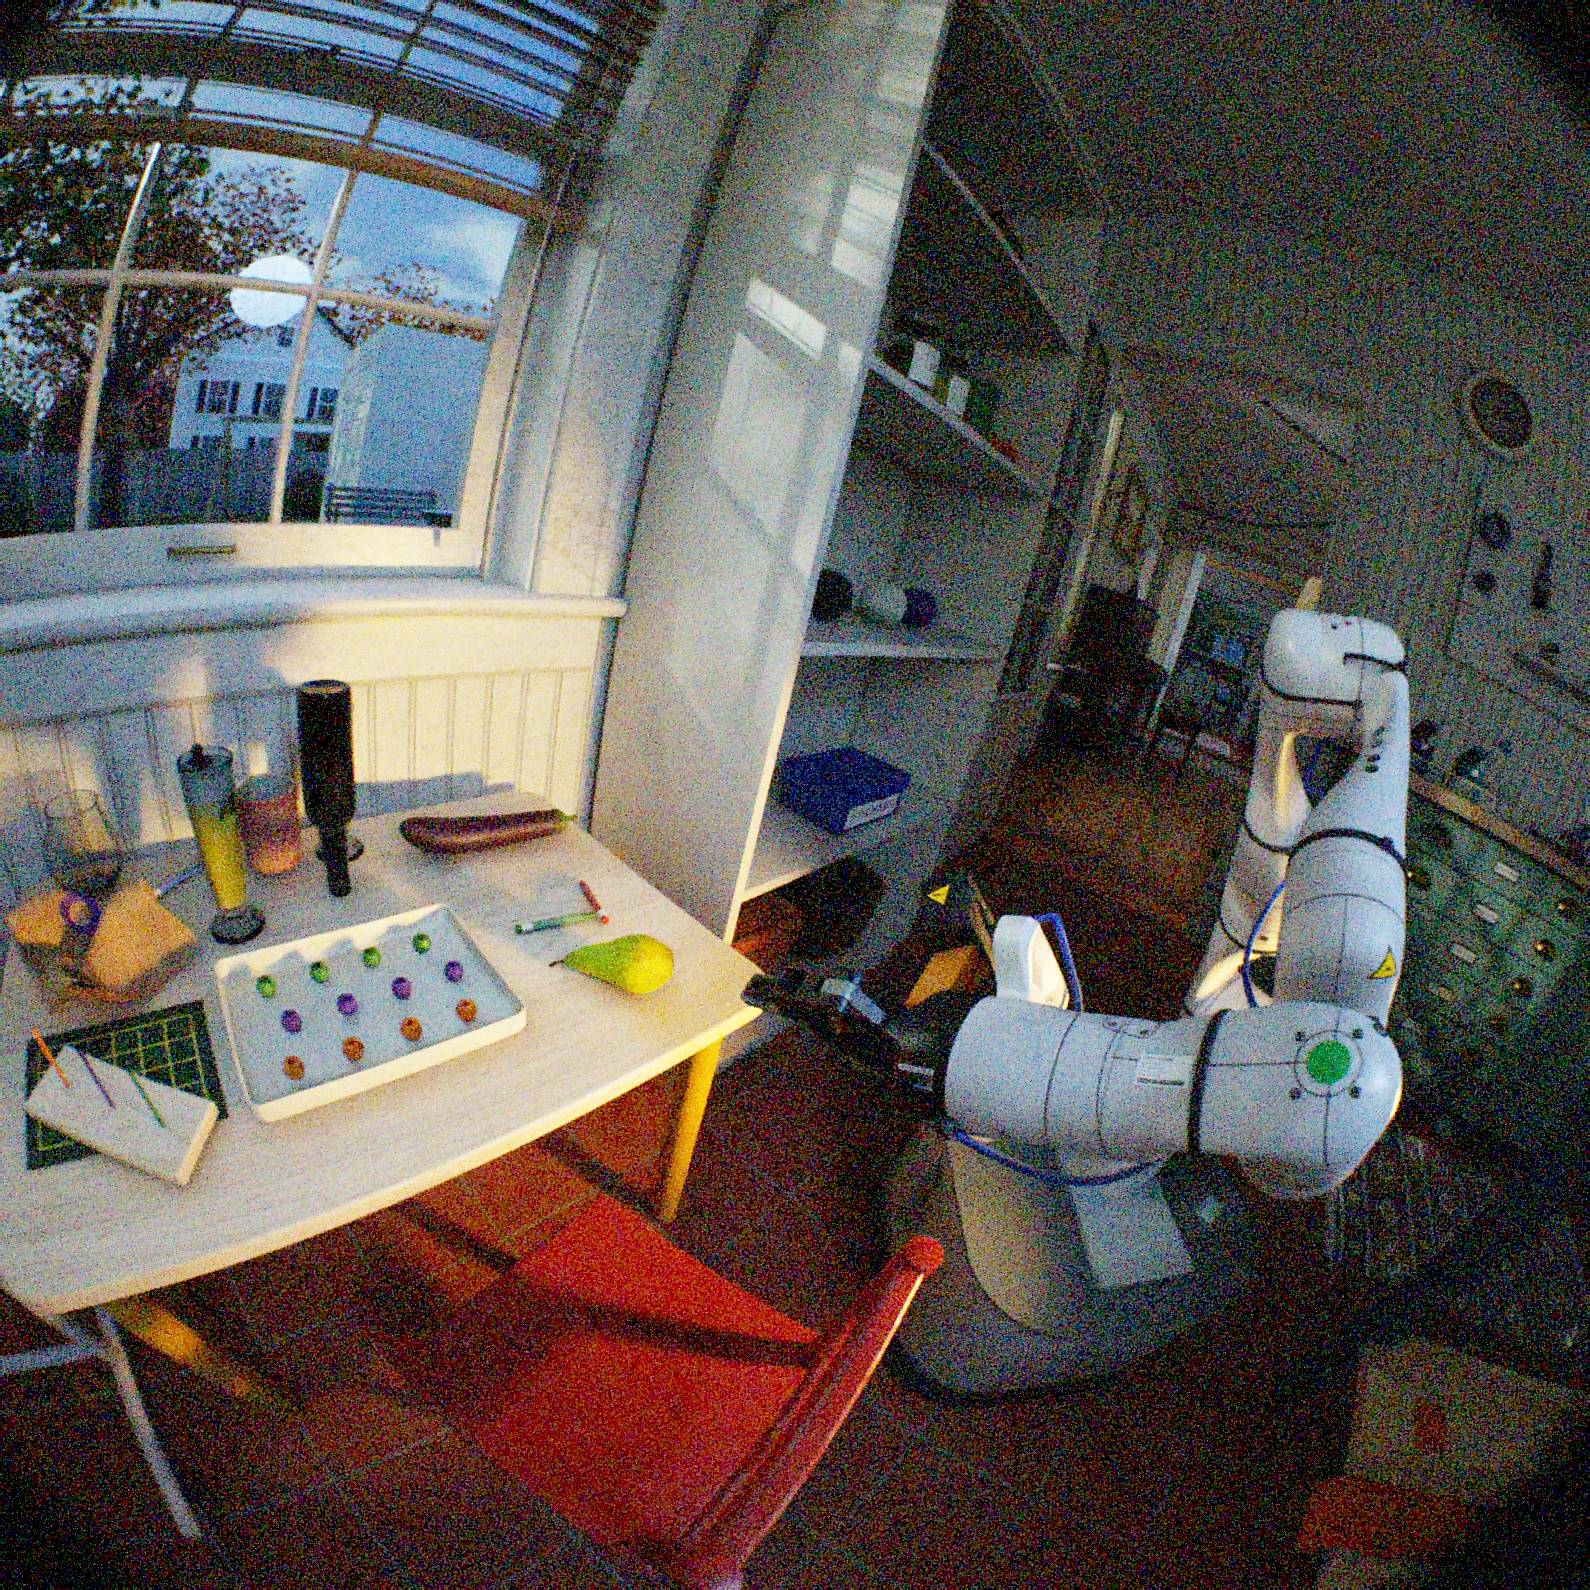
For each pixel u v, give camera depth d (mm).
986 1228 556
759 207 624
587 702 947
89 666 381
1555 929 712
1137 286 1624
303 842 600
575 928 610
